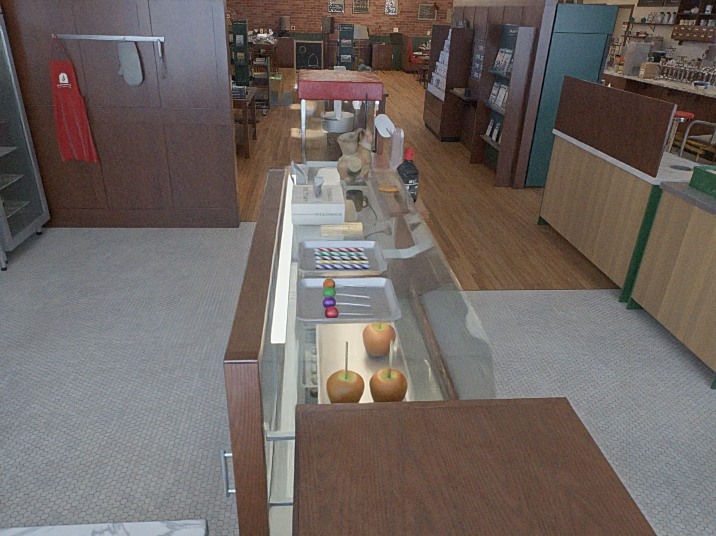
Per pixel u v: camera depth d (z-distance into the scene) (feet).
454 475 2.510
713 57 34.199
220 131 14.293
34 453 7.588
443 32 28.326
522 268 13.680
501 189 19.797
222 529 6.590
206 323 10.825
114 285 12.138
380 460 2.578
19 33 12.880
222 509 6.851
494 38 20.862
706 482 7.519
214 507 6.875
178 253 13.802
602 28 17.772
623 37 49.497
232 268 13.121
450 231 15.825
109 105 13.774
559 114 14.941
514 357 10.109
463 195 18.993
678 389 9.397
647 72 28.726
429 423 2.821
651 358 10.231
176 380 9.160
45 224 15.006
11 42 12.952
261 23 55.686
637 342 10.721
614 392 9.262
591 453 2.666
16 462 7.431
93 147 14.027
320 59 40.185
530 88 18.285
